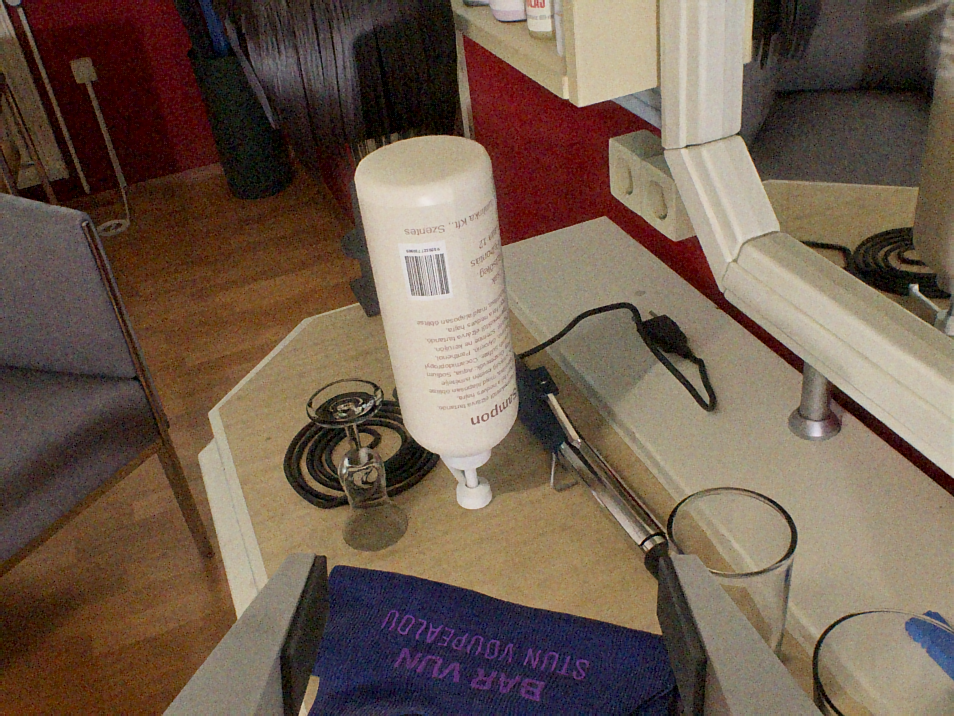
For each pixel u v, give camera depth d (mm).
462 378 649
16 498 1475
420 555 726
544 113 1253
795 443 755
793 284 644
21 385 1570
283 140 3225
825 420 751
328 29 790
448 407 662
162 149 3324
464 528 743
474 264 610
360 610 673
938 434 546
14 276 1515
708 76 674
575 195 1239
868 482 711
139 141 3284
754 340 872
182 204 3265
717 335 885
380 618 663
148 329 2614
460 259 602
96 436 1574
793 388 810
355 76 811
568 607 669
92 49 3091
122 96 3193
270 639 150
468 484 754
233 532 839
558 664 620
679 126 710
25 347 1583
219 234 3041
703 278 992
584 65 721
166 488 2061
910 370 560
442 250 595
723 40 664
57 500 1537
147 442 1675
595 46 716
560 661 621
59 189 3268
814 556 661
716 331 891
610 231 1071
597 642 626
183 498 1790
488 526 742
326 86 810
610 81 735
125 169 3313
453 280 608
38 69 3064
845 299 614
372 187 585
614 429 820
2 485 1460
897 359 568
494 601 670
